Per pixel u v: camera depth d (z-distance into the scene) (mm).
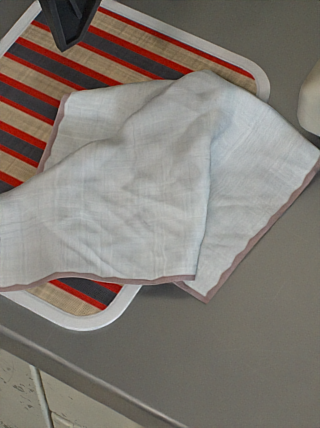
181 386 671
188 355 681
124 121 750
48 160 750
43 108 773
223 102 736
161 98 741
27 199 721
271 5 818
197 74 749
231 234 719
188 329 690
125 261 705
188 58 792
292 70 787
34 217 716
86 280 706
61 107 763
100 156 737
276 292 701
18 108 774
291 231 723
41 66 792
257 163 743
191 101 735
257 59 793
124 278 699
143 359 681
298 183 737
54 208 714
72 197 719
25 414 903
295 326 689
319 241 718
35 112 772
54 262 697
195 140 722
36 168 749
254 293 701
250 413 662
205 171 717
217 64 788
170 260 702
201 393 669
